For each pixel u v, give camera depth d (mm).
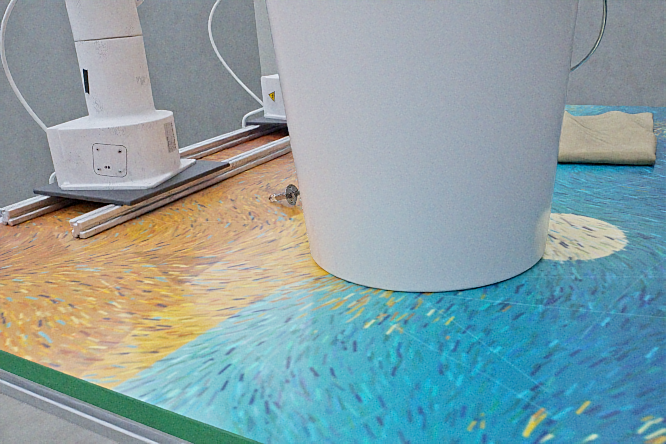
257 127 1084
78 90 3208
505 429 303
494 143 410
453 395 333
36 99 2995
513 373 348
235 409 335
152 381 367
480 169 415
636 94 3418
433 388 340
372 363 369
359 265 465
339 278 490
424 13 370
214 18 4096
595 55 3456
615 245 513
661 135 888
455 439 299
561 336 382
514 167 424
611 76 3452
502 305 427
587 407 314
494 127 405
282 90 478
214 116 4207
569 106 1171
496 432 301
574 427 300
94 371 382
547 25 396
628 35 3338
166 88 3776
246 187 774
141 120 714
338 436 308
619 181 685
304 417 324
